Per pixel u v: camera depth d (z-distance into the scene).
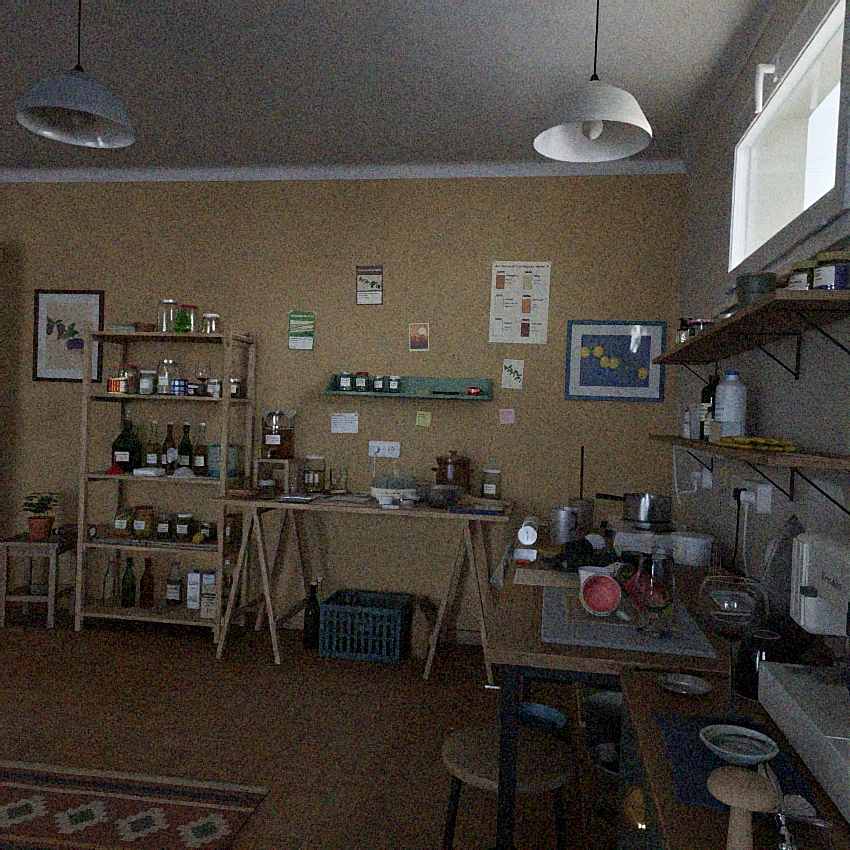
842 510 1.548
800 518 1.804
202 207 4.109
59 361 4.257
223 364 4.099
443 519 3.902
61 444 4.268
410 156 3.771
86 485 3.877
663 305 3.705
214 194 4.097
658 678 1.256
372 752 2.620
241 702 3.016
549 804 2.320
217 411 4.108
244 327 4.076
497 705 3.082
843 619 1.103
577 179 3.769
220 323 4.099
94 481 4.236
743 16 2.382
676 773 0.938
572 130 2.324
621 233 3.736
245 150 3.782
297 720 2.862
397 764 2.539
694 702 1.186
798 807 0.831
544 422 3.809
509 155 3.704
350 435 3.982
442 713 2.978
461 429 3.881
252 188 4.059
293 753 2.592
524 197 3.814
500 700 3.136
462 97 3.049
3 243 4.315
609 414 3.755
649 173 3.707
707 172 3.139
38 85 2.238
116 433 4.161
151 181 4.158
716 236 2.899
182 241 4.131
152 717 2.848
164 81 3.017
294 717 2.889
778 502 1.980
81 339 4.233
